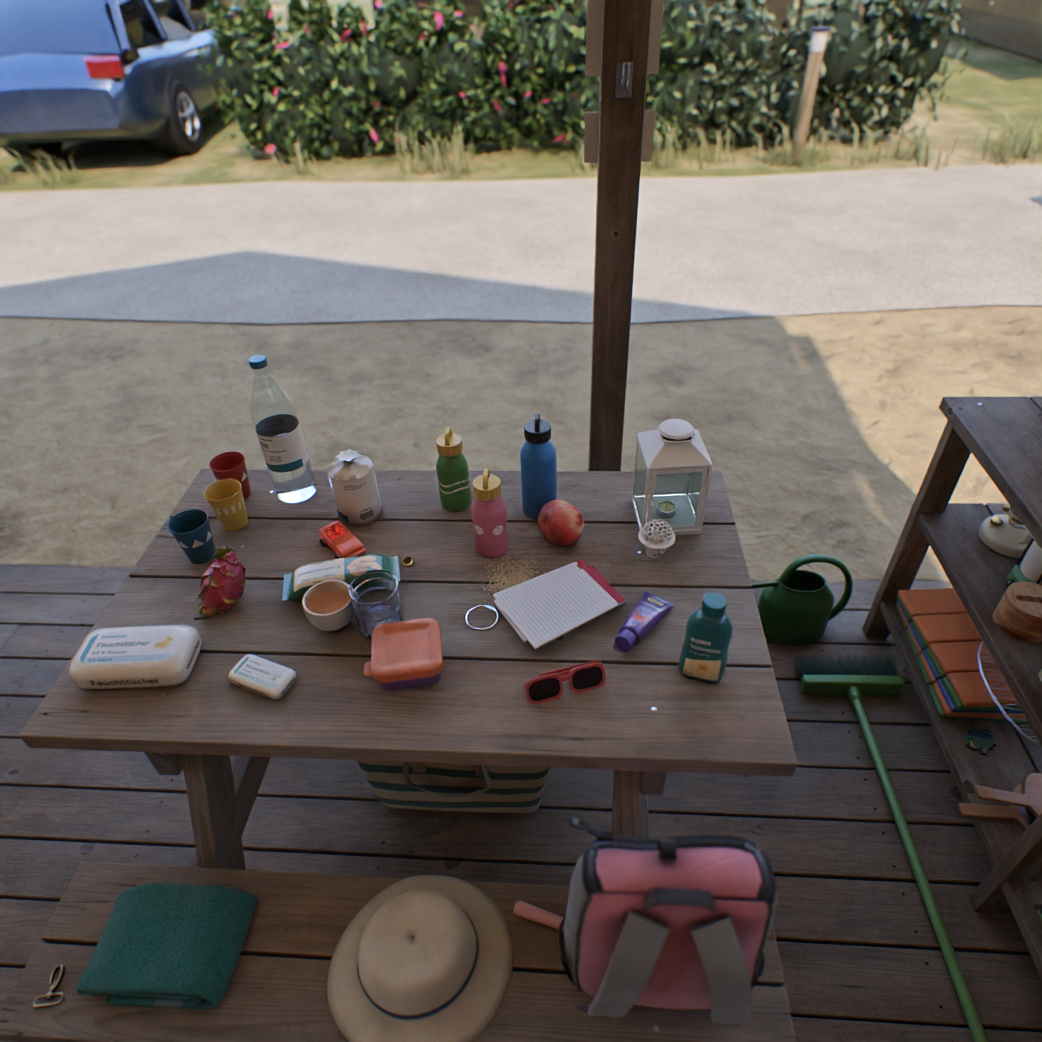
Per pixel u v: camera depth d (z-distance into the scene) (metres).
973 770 1.651
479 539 1.374
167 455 3.084
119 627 1.225
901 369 3.402
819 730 1.926
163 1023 1.078
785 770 1.047
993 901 1.530
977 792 1.522
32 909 1.651
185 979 1.073
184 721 1.134
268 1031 1.065
